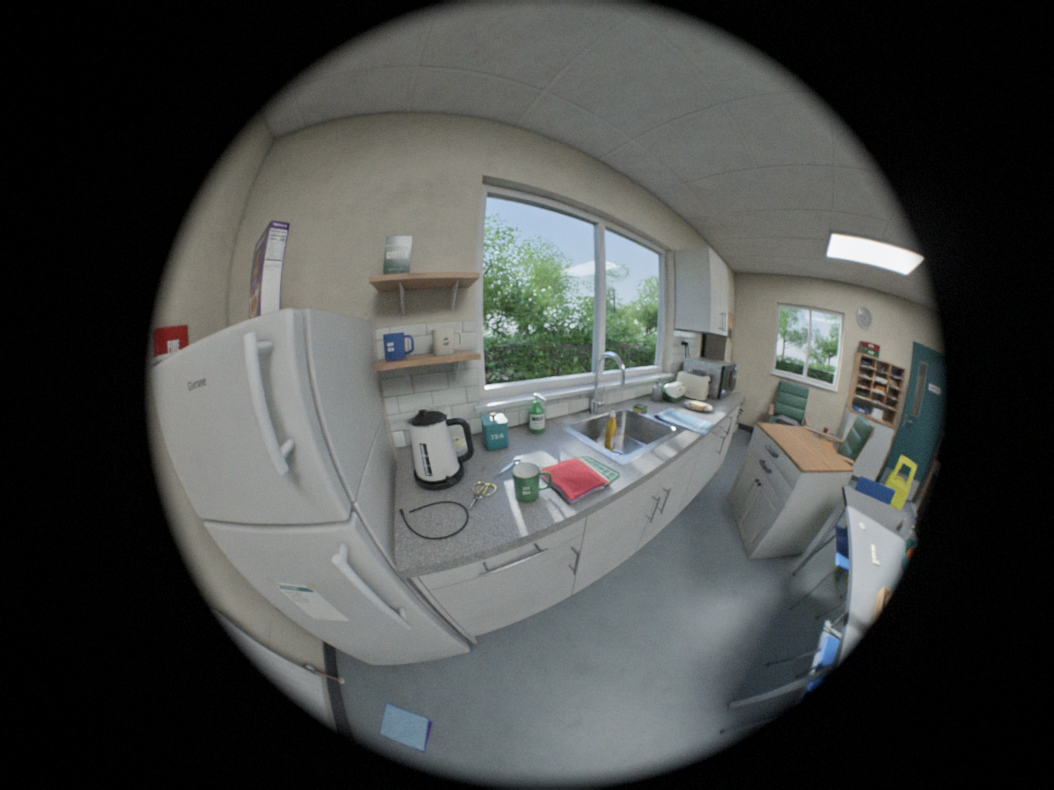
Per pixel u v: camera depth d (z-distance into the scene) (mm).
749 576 718
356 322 465
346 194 429
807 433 980
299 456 192
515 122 616
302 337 195
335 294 557
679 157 727
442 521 491
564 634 684
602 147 810
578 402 1283
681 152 675
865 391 837
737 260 2039
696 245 1705
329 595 209
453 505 556
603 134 690
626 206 1142
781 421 1847
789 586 463
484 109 487
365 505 346
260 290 190
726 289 1537
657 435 1150
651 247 1439
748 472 1275
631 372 1593
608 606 832
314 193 332
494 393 1088
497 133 630
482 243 870
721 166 646
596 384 1219
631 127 588
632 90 322
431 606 458
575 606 853
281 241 200
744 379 2740
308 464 202
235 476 101
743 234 1361
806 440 894
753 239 1360
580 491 611
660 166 876
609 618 755
